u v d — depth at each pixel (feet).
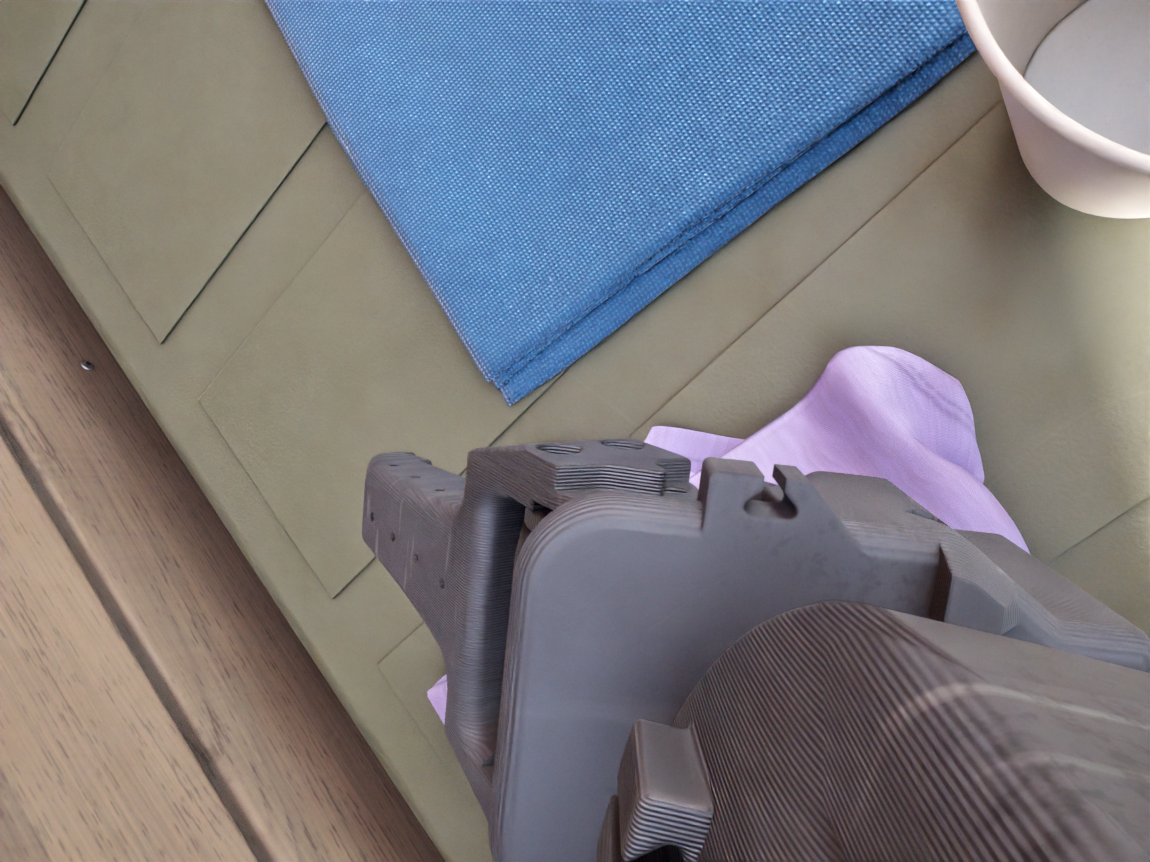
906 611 0.276
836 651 0.171
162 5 1.224
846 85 0.834
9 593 1.191
